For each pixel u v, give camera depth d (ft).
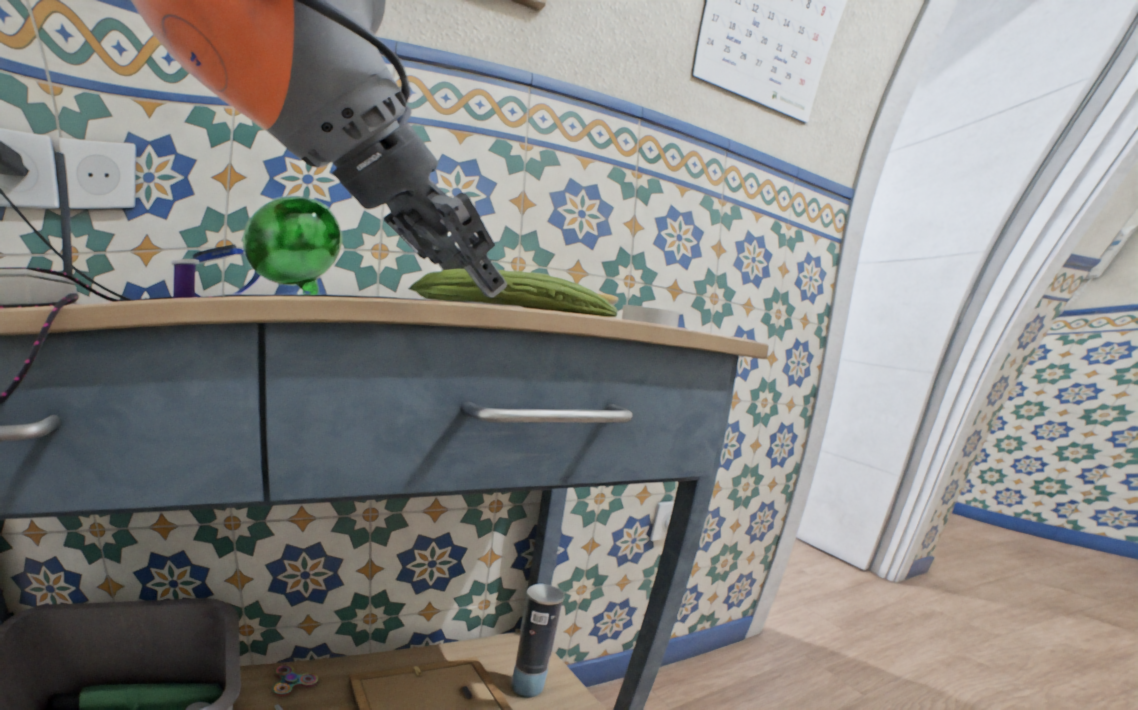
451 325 1.160
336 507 2.495
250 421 1.125
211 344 1.037
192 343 1.023
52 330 0.879
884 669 3.563
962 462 4.758
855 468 5.481
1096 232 3.928
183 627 2.220
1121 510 6.280
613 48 2.048
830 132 2.614
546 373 1.314
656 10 2.040
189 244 1.863
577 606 3.255
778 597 4.838
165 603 2.184
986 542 6.525
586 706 2.419
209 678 2.311
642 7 2.016
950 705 3.149
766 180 2.589
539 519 2.812
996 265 4.089
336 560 2.595
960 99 4.182
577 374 1.344
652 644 1.966
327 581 2.621
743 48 2.230
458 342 1.213
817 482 6.038
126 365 0.989
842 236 2.941
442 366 1.222
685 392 1.483
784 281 2.902
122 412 1.020
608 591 3.295
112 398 1.002
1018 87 3.908
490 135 2.060
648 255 2.531
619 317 2.611
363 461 1.245
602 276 2.499
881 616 4.391
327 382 1.150
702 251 2.625
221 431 1.111
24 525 2.008
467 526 2.766
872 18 2.427
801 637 4.098
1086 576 5.519
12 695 1.709
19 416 0.938
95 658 2.103
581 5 1.933
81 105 1.534
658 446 1.520
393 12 1.731
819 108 2.527
